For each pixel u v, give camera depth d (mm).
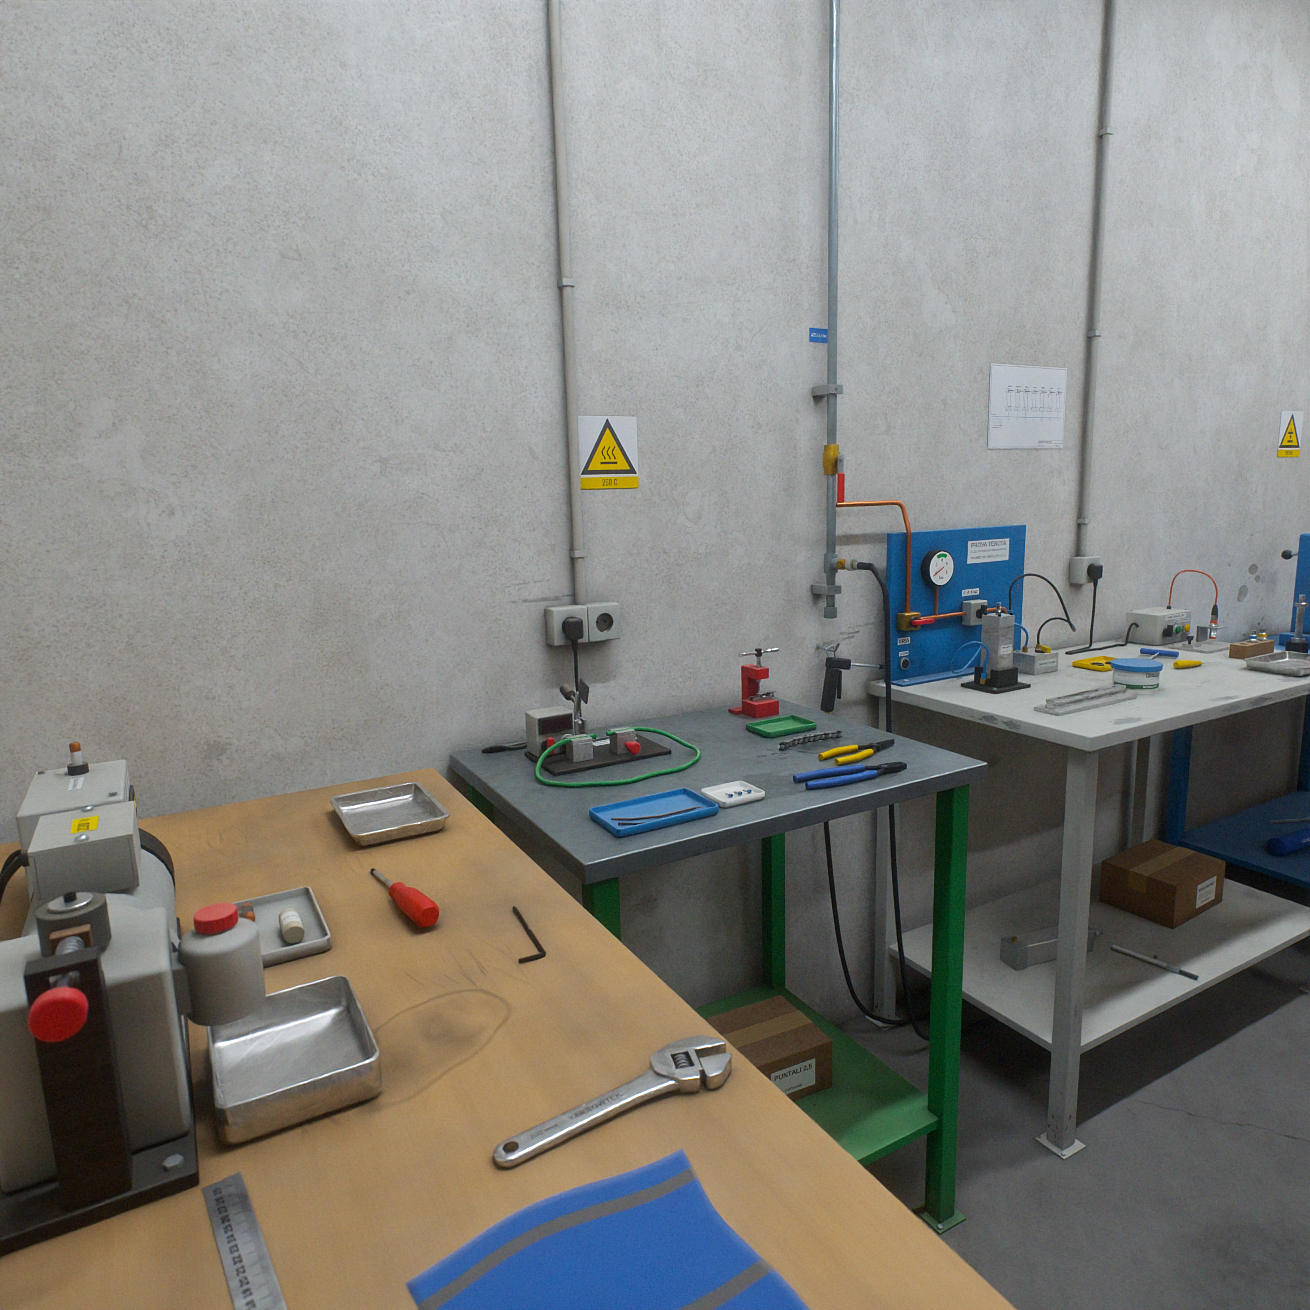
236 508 1437
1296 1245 1602
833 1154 639
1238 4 2518
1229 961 2134
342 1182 626
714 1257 556
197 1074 749
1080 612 2553
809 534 2025
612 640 1812
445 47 1495
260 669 1489
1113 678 2009
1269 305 2806
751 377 1888
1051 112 2215
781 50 1813
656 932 1970
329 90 1419
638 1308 523
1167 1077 2059
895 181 2005
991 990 2041
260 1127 667
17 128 1235
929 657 2189
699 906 2020
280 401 1447
